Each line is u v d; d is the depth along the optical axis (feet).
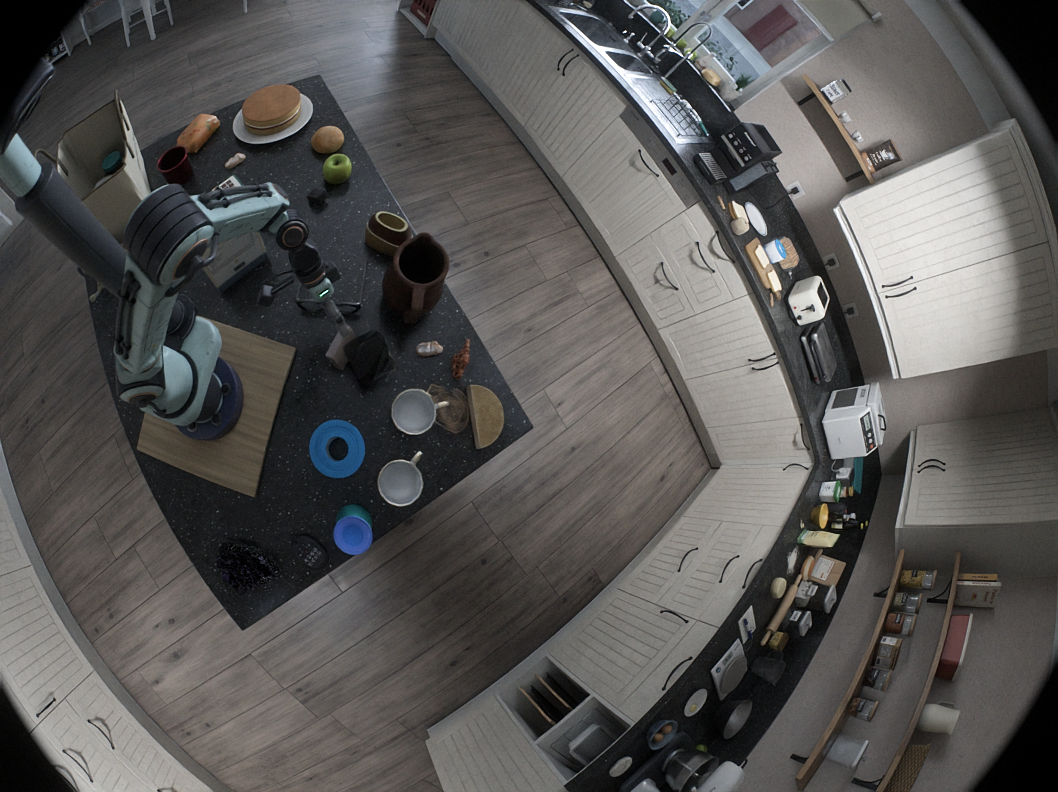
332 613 4.525
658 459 7.317
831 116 3.080
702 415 7.233
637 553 6.848
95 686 1.777
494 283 6.294
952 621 1.937
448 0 5.112
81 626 2.298
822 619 4.182
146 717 2.434
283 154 2.290
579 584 6.248
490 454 2.773
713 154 4.678
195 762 2.623
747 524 5.317
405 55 6.097
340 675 4.355
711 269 5.316
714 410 6.896
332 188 2.468
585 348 6.889
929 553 3.070
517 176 6.818
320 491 2.240
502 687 4.895
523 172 6.896
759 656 4.034
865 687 2.625
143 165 1.603
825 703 2.904
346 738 4.100
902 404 4.753
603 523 6.597
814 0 2.073
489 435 2.693
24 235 2.033
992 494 2.247
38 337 2.494
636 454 7.088
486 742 3.832
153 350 0.915
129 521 3.273
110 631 2.630
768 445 6.134
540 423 6.319
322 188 2.432
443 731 4.317
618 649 4.563
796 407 5.262
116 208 1.274
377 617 4.798
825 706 2.862
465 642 5.278
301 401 2.258
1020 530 1.547
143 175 1.542
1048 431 1.594
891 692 2.228
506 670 5.466
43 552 2.161
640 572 5.979
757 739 3.106
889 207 2.897
